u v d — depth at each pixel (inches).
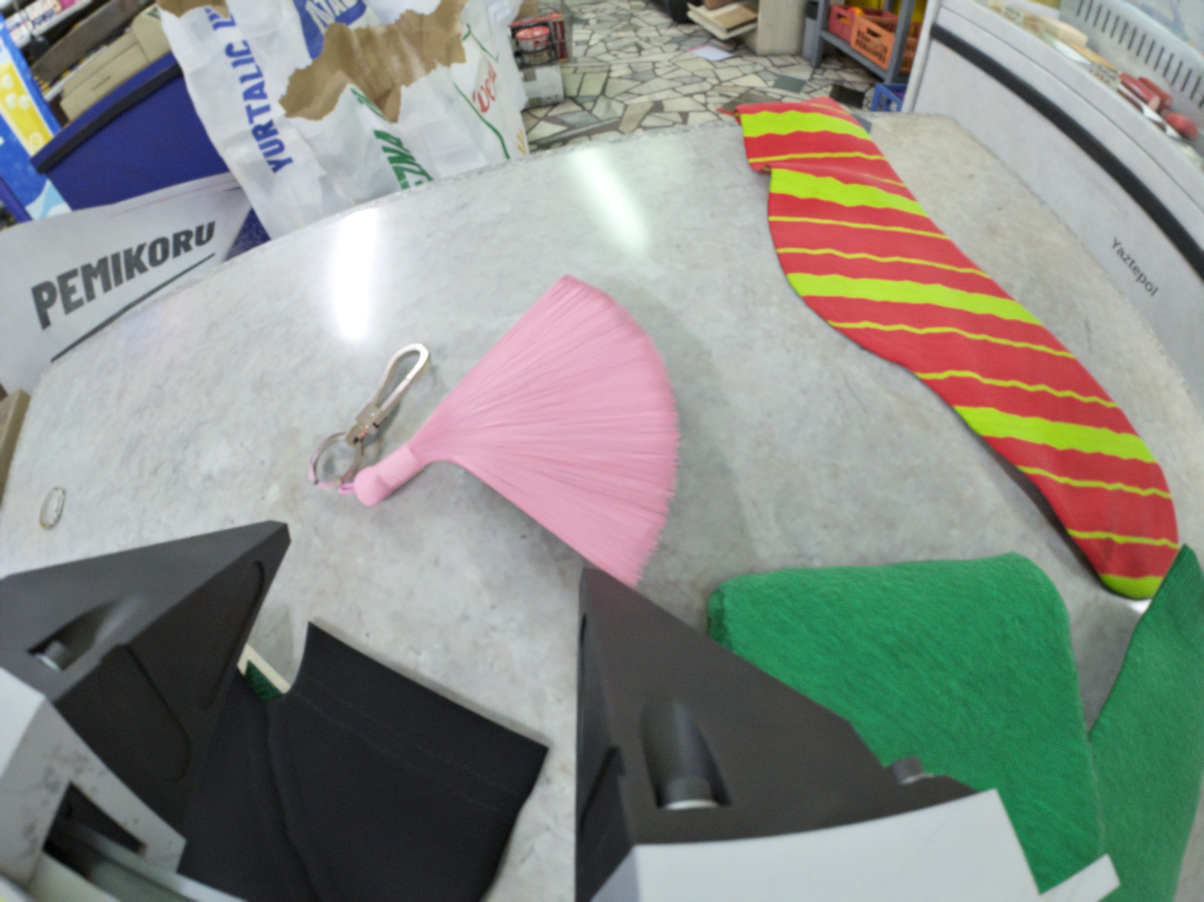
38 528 5.98
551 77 67.59
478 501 5.68
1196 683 2.97
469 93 20.39
